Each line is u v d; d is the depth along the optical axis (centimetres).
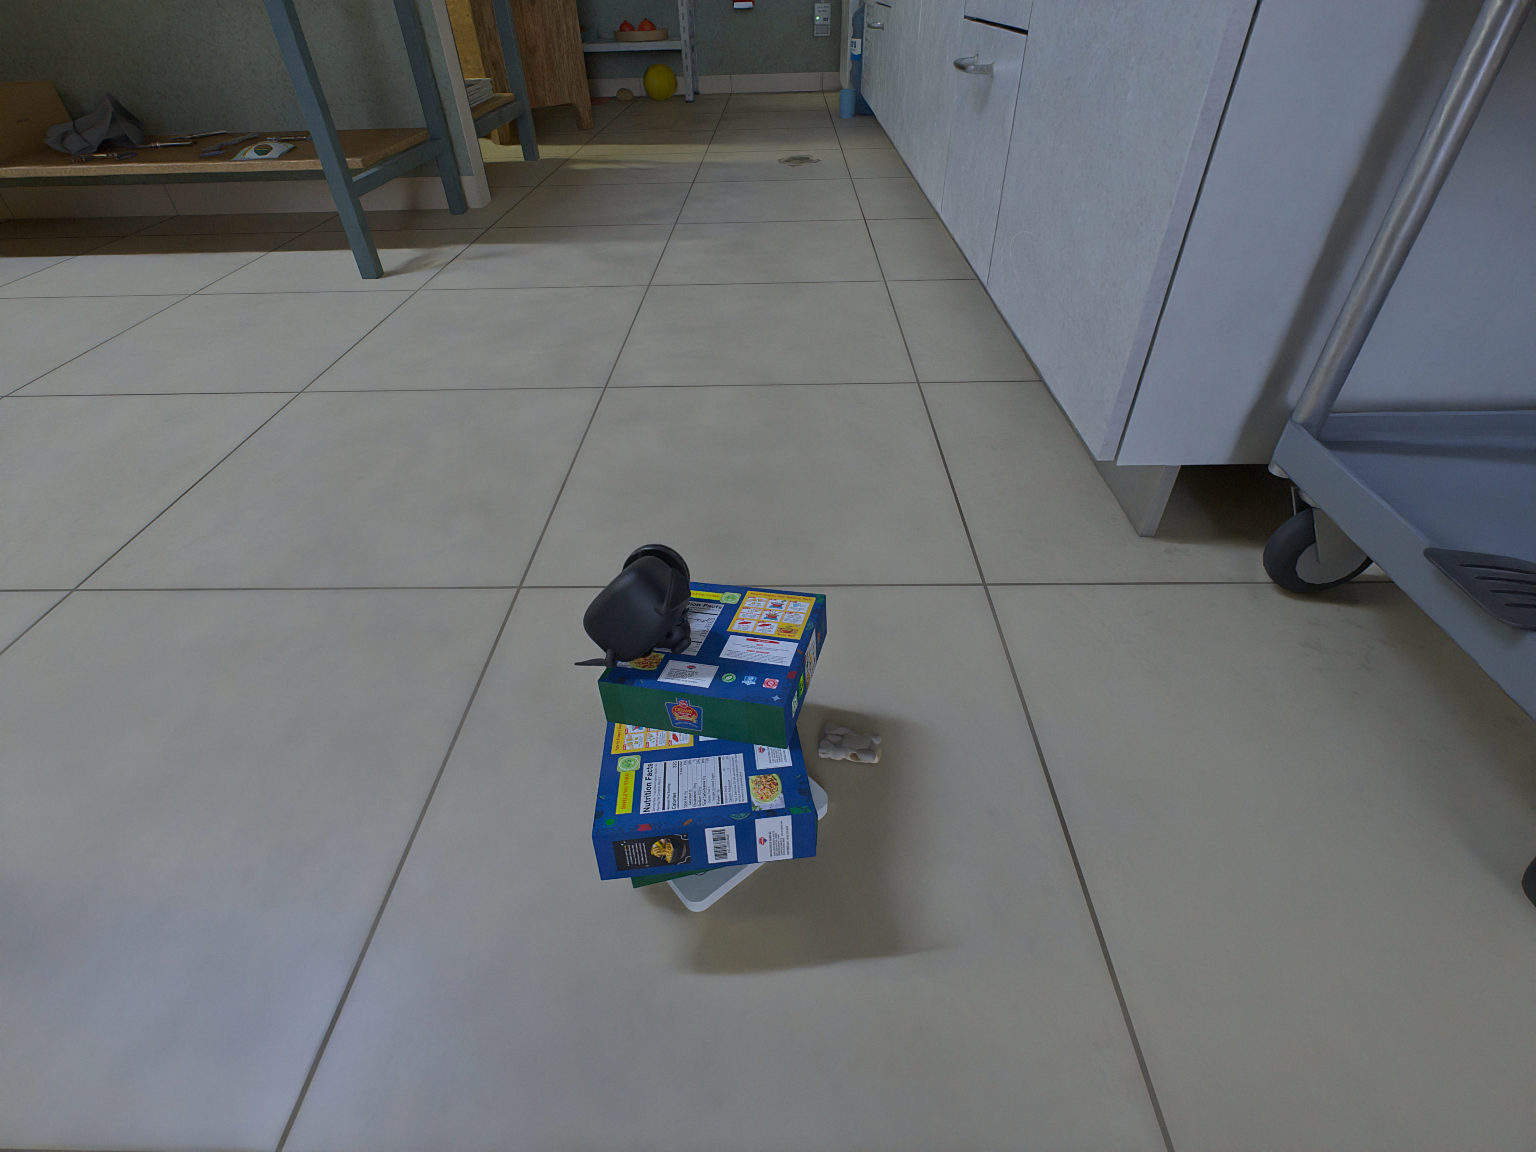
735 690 47.7
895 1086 41.9
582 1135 40.5
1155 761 58.4
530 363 122.4
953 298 141.1
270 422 108.2
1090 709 62.7
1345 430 66.5
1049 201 88.7
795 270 156.8
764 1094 41.8
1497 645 46.1
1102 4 73.6
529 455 98.7
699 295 146.2
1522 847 52.1
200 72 189.0
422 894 51.5
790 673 48.8
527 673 67.6
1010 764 58.6
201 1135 41.0
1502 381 69.2
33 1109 42.1
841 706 63.6
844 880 51.5
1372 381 69.5
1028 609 72.6
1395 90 55.2
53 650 71.7
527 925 49.6
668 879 50.3
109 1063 43.8
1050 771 58.0
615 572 78.8
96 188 206.4
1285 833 53.4
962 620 71.6
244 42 184.8
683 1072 42.7
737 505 88.1
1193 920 48.7
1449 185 59.1
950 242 169.8
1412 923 48.2
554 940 48.8
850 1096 41.6
